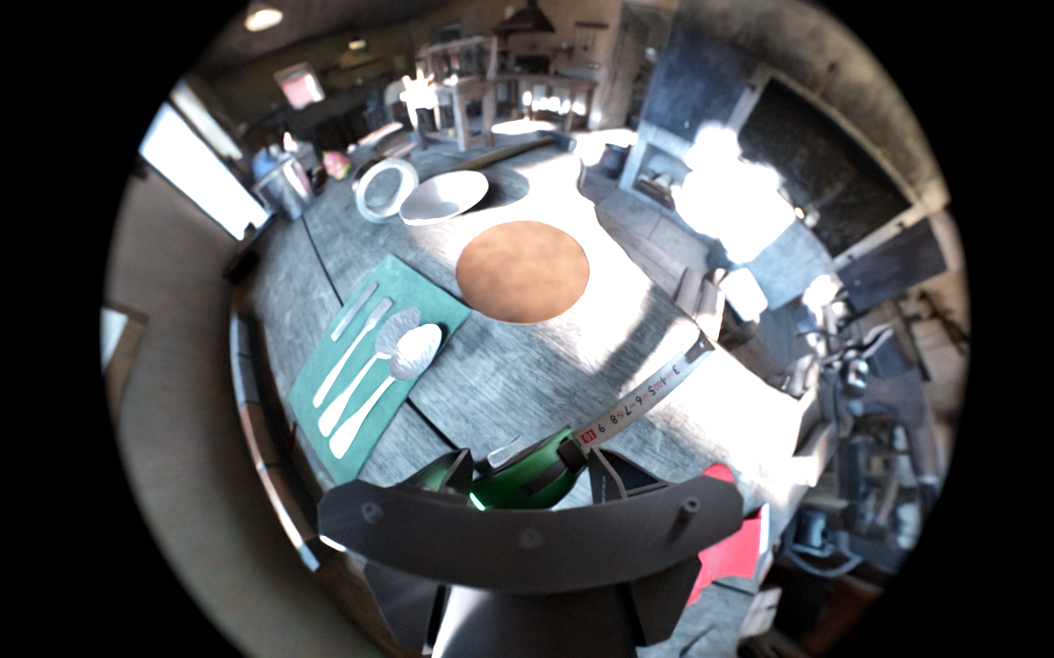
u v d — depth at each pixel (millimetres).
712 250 1311
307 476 139
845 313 1143
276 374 181
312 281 249
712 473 171
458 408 200
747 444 184
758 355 1120
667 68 561
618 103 2179
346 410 178
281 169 226
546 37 1346
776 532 117
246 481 94
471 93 1201
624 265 277
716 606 85
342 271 257
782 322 1280
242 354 147
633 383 217
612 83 1730
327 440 160
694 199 1283
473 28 1396
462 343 225
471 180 301
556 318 240
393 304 232
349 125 2221
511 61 1876
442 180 301
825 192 630
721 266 1289
